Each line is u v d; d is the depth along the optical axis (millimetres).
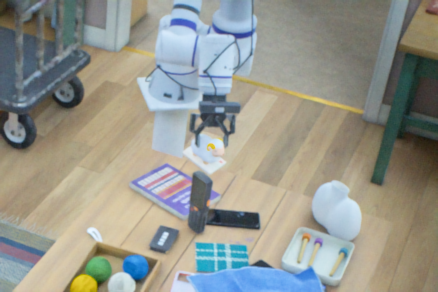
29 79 4126
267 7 5794
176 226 2679
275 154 4414
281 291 2452
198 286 2450
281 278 2493
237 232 2672
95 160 4287
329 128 4639
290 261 2570
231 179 2889
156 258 2494
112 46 5160
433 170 4380
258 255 2592
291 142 4510
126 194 2794
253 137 4528
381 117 4671
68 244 2586
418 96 4530
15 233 3813
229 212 2732
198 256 2567
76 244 2588
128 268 2430
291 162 4366
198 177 2557
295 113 4741
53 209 3967
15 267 3637
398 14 4336
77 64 4406
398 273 3744
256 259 2577
